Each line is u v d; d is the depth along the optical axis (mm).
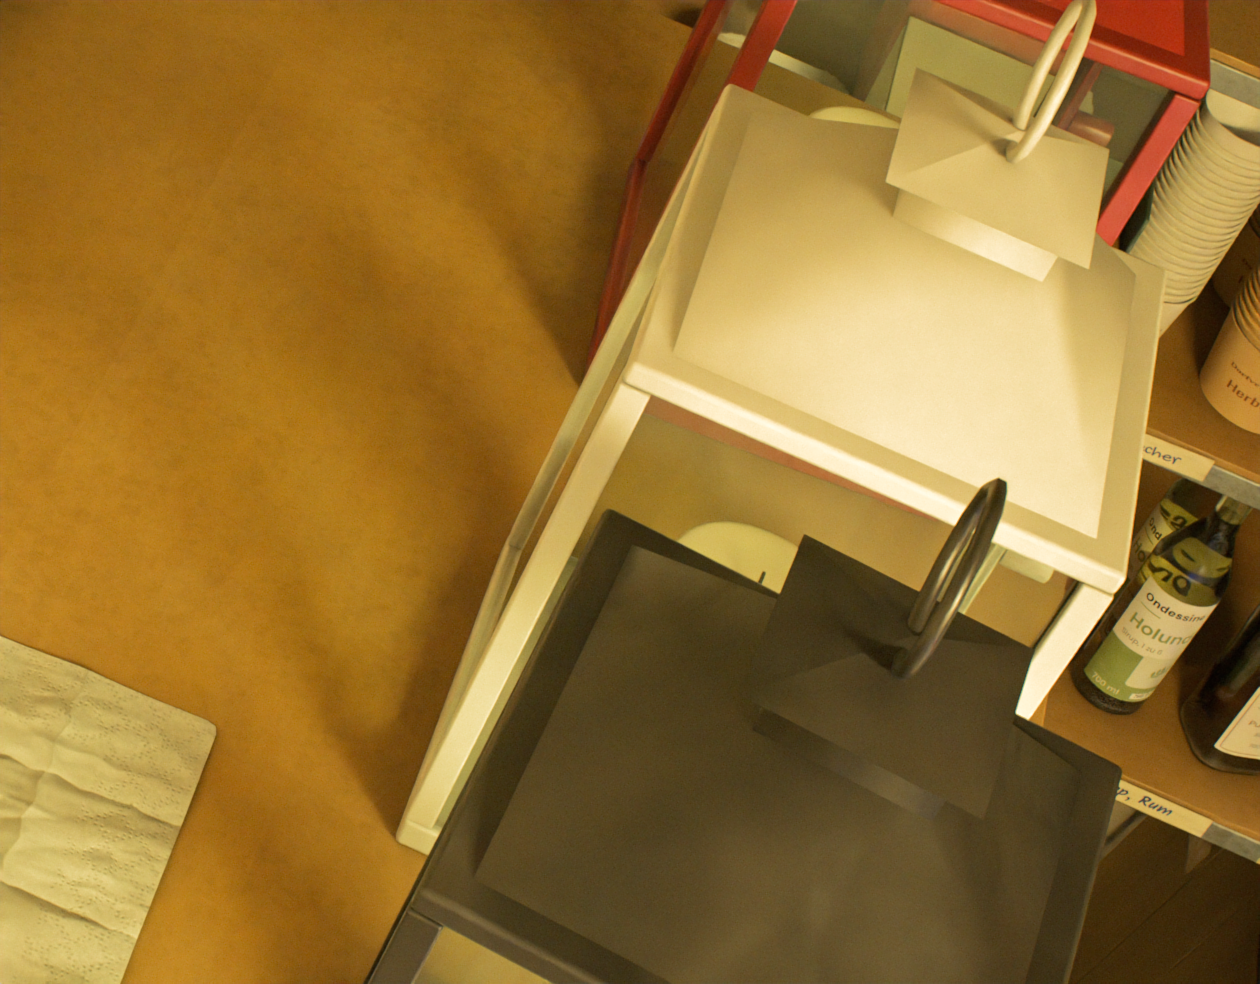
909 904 650
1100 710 2797
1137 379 848
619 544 745
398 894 922
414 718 974
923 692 646
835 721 641
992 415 797
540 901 657
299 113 1177
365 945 905
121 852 903
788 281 801
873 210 808
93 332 1059
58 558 981
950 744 641
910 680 647
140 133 1143
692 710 673
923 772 638
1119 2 975
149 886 897
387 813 943
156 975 877
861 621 656
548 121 1217
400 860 932
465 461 1065
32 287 1067
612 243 1169
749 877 653
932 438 798
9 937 870
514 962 655
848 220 811
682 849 655
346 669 981
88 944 877
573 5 1279
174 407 1044
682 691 681
